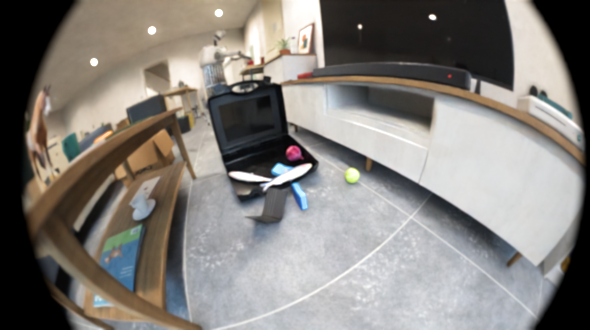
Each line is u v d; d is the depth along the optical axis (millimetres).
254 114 883
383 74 464
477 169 272
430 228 434
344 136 784
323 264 401
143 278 194
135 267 204
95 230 368
